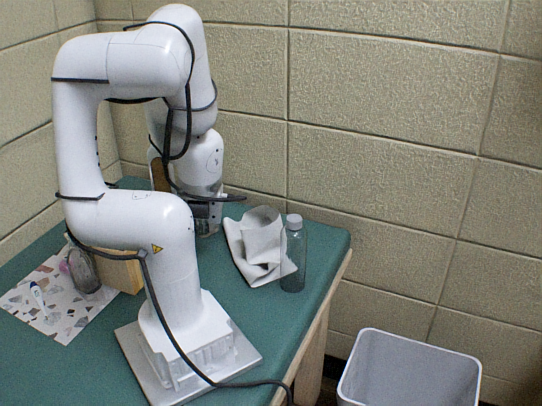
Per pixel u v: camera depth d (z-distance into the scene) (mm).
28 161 965
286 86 920
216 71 975
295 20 838
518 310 938
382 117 863
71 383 639
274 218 957
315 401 1246
